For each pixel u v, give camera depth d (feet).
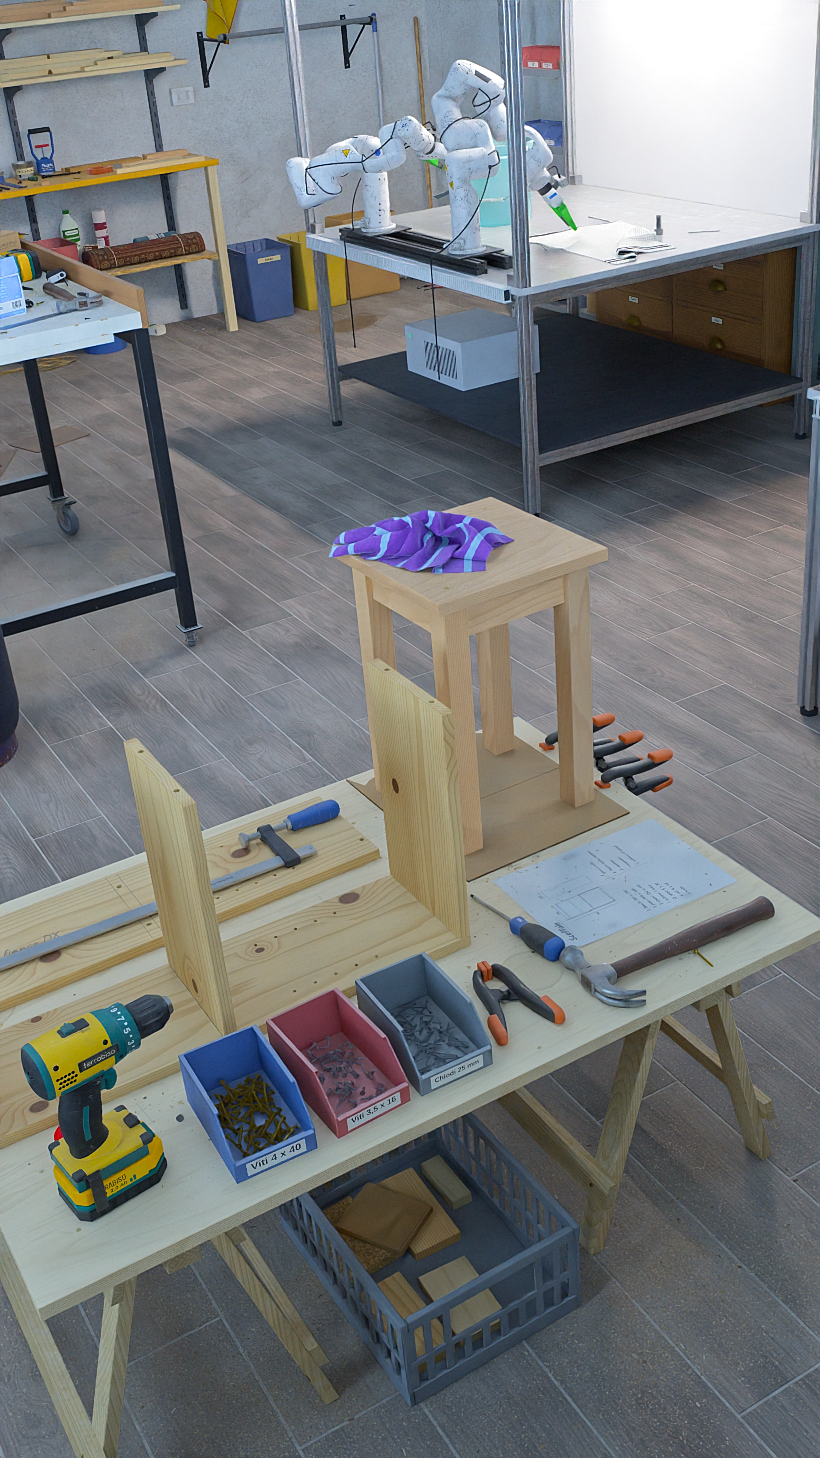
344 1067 6.080
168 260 23.953
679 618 13.638
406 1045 5.919
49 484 16.531
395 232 17.330
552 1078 8.428
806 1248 7.234
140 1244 5.383
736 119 17.207
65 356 24.062
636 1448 6.372
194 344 24.289
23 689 13.418
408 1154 7.885
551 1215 7.542
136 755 6.061
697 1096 8.208
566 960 6.521
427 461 18.135
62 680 13.518
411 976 6.389
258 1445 6.528
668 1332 6.872
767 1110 7.498
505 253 15.776
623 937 6.749
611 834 7.497
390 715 6.624
